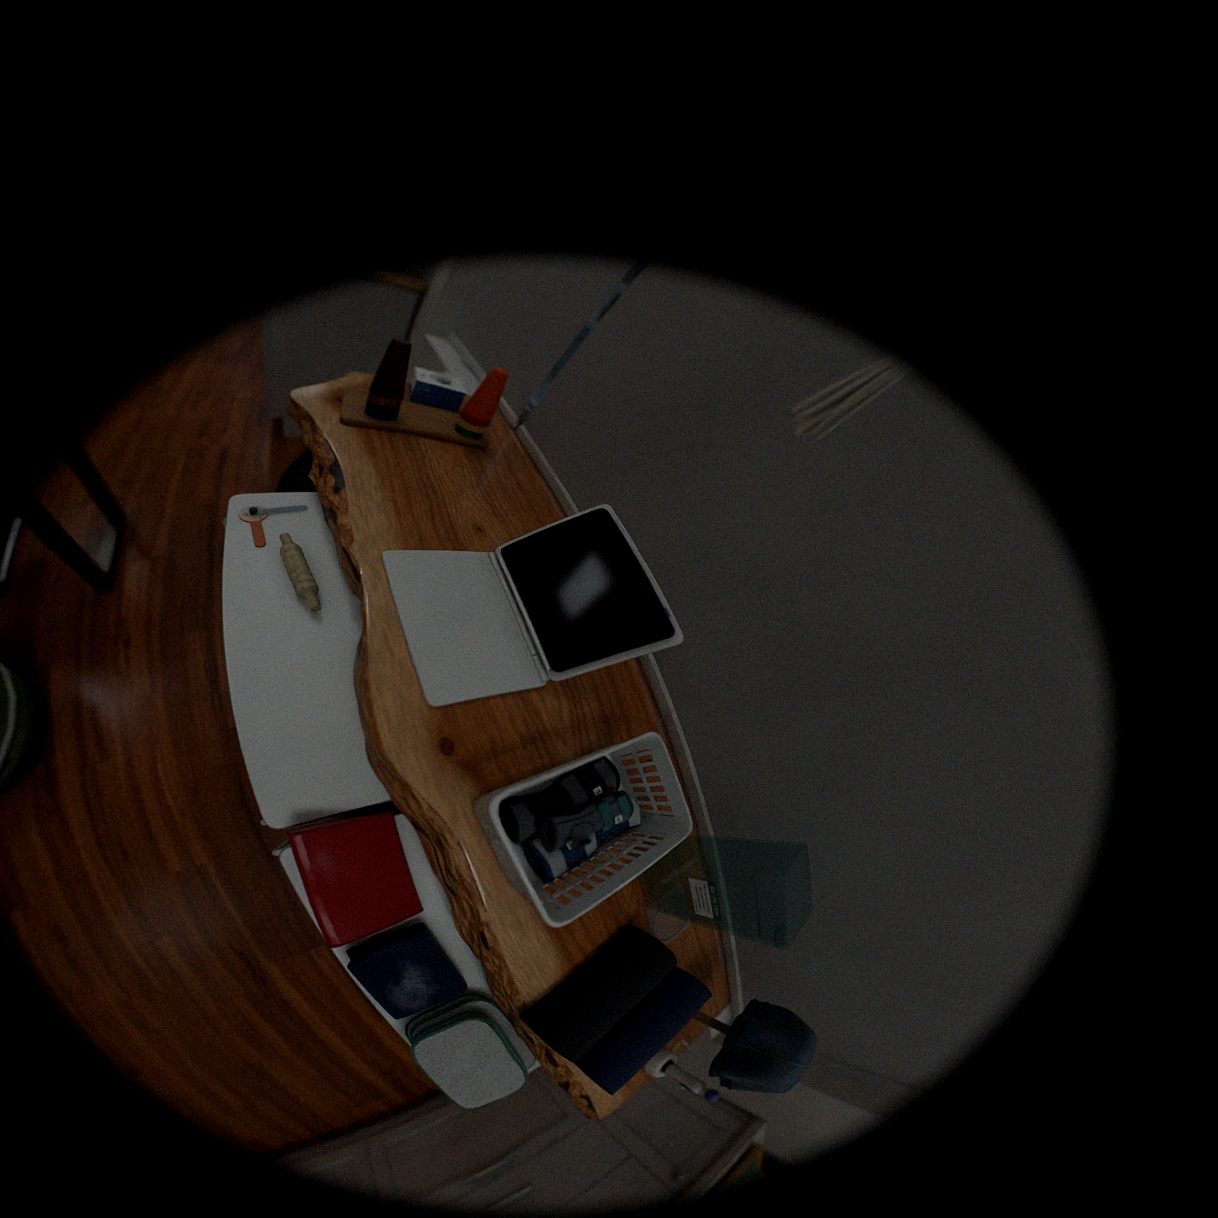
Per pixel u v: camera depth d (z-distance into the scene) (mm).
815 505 248
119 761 581
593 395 376
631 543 374
